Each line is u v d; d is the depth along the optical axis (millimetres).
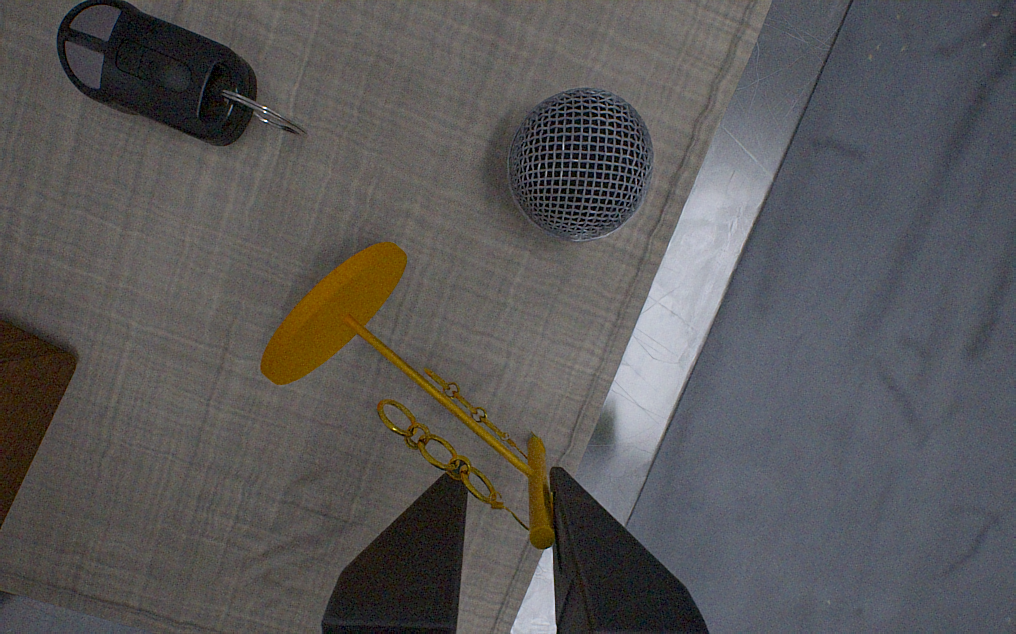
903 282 1079
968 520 1176
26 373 156
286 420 183
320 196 171
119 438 181
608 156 131
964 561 1193
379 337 180
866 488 1150
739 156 178
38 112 163
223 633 195
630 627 90
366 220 174
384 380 183
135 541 187
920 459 1145
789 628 1196
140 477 183
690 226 181
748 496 1138
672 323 187
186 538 188
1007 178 1055
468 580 197
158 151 167
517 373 185
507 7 165
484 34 166
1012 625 1227
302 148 169
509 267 179
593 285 182
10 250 169
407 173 172
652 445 194
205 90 148
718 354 1082
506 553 196
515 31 167
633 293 183
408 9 164
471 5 165
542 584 200
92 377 177
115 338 176
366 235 174
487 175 174
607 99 132
